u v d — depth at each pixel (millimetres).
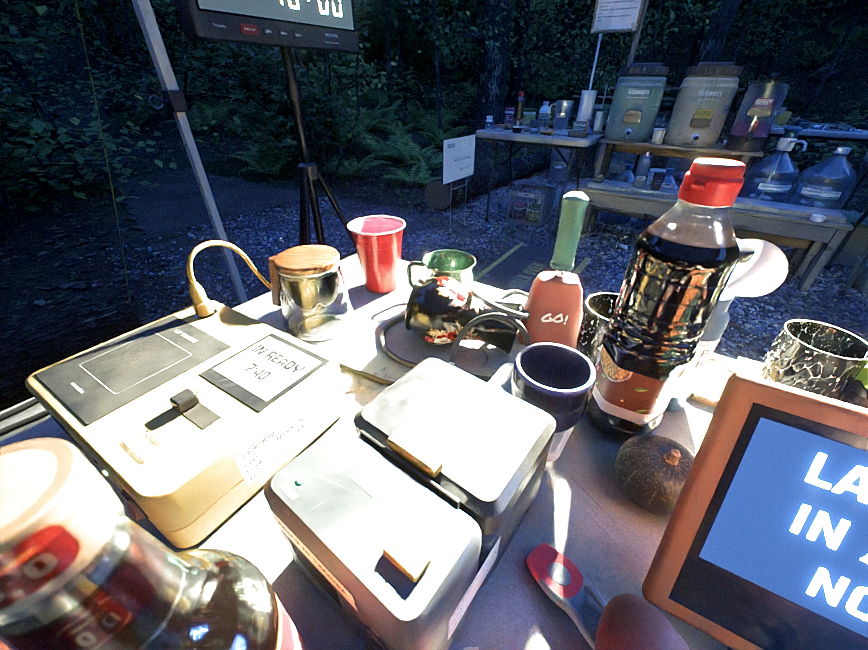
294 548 245
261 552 294
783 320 1974
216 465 286
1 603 74
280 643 148
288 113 3729
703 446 236
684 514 242
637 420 359
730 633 236
